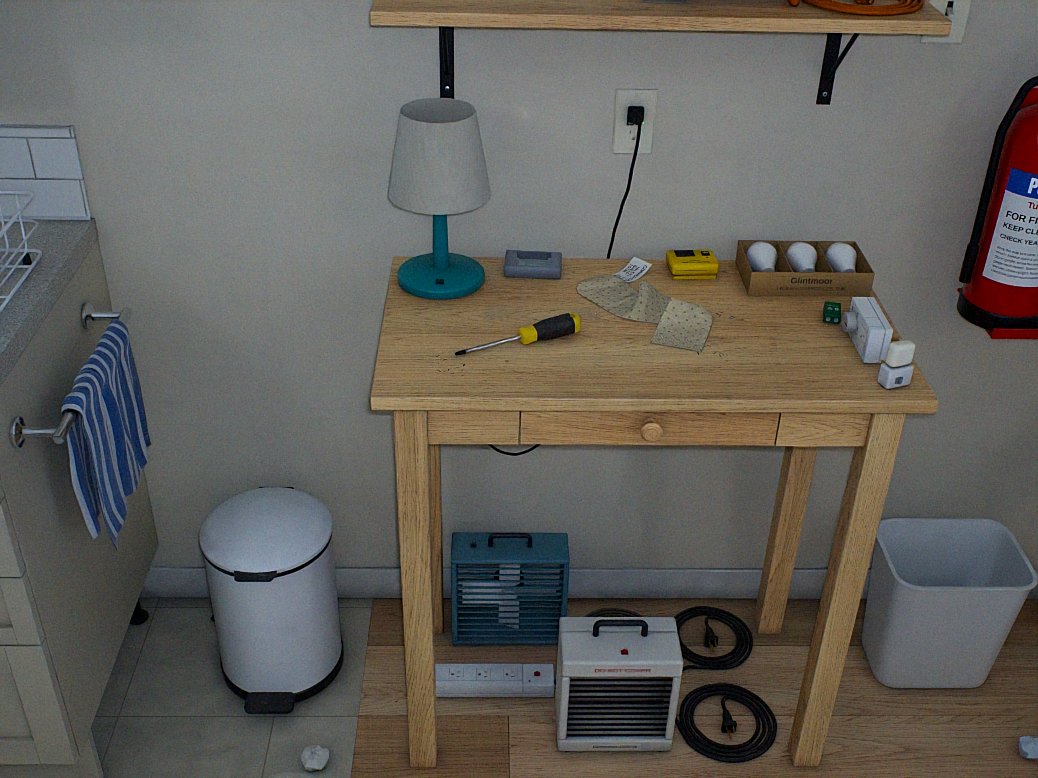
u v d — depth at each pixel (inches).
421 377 67.66
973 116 77.81
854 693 92.47
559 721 84.84
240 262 82.68
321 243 81.99
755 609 98.63
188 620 97.63
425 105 73.60
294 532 84.54
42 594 71.51
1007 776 85.96
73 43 73.85
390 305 74.87
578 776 85.10
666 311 73.19
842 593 76.59
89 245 79.39
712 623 98.74
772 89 76.49
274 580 83.13
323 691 91.39
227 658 89.27
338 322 85.57
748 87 76.38
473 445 92.05
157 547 97.21
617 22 64.89
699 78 75.97
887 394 67.25
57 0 72.35
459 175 71.19
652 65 75.43
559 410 66.55
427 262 77.97
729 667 94.23
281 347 86.66
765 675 93.88
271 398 89.16
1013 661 95.79
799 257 78.03
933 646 89.82
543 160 78.90
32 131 76.60
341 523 96.19
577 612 99.50
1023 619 99.98
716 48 74.90
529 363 69.24
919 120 77.89
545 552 91.69
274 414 89.99
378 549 97.85
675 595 100.91
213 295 84.10
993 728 89.77
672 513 96.35
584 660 81.53
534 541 92.79
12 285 71.89
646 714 84.66
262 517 85.39
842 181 80.21
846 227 82.16
